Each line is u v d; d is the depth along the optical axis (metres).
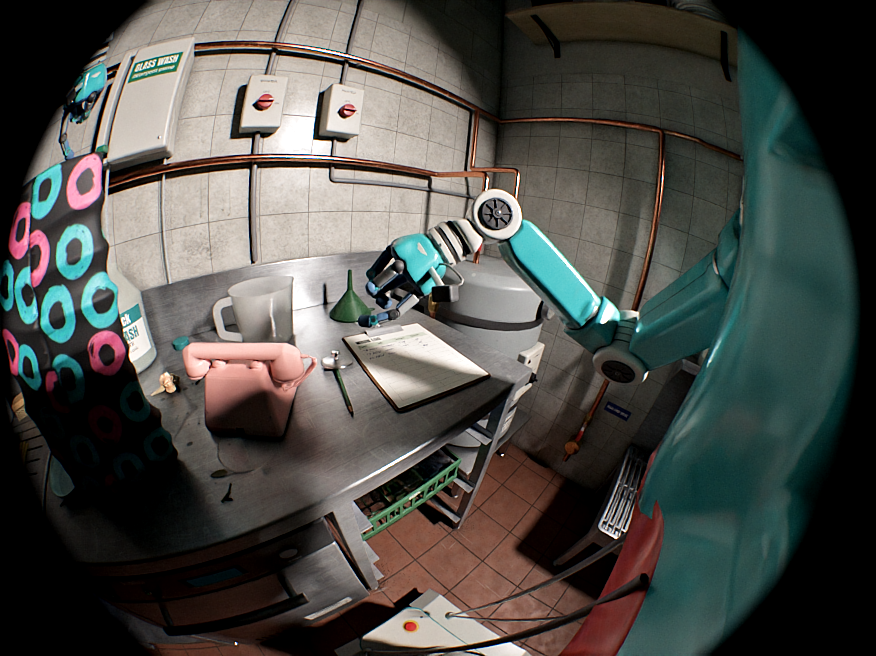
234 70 0.335
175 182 0.387
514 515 1.034
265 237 0.636
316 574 0.325
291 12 0.306
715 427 0.062
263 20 0.274
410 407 0.443
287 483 0.274
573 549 0.684
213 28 0.190
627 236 0.816
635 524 0.089
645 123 0.590
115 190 0.253
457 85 0.820
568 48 0.643
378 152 0.762
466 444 1.036
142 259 0.389
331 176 0.686
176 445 0.259
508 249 0.324
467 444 1.036
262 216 0.606
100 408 0.124
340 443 0.355
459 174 0.834
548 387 1.239
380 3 0.437
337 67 0.521
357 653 0.347
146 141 0.224
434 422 0.419
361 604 0.599
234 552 0.183
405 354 0.598
